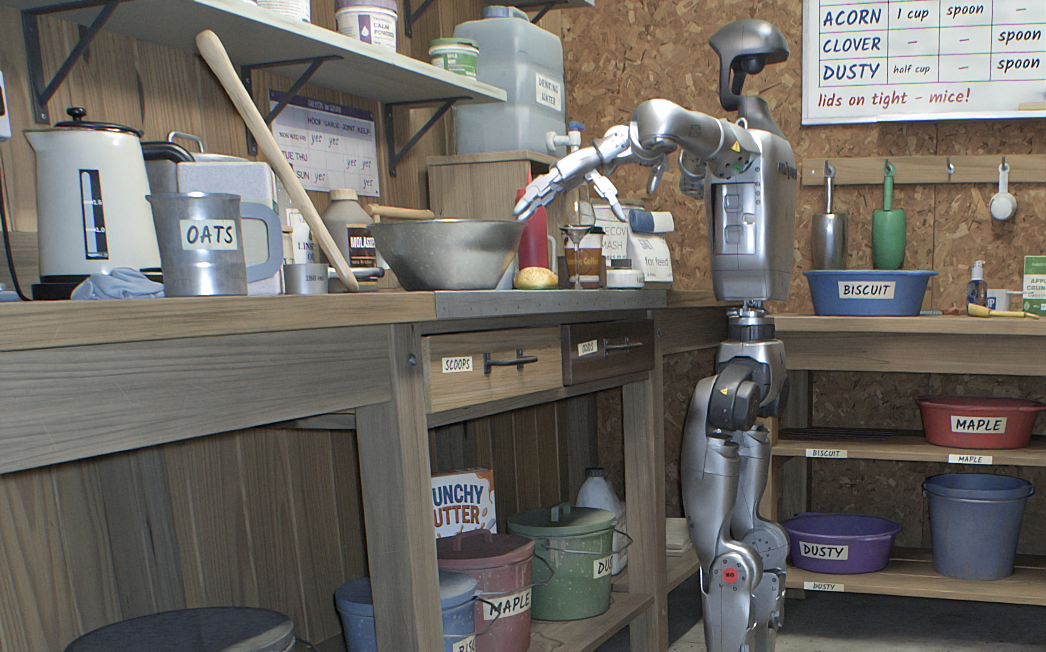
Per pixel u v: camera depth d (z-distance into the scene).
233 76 1.265
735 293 1.983
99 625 1.690
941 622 3.017
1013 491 2.717
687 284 3.173
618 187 3.143
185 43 1.681
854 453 2.670
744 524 2.265
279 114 1.968
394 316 1.368
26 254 1.473
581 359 1.982
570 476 3.286
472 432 2.575
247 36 1.655
